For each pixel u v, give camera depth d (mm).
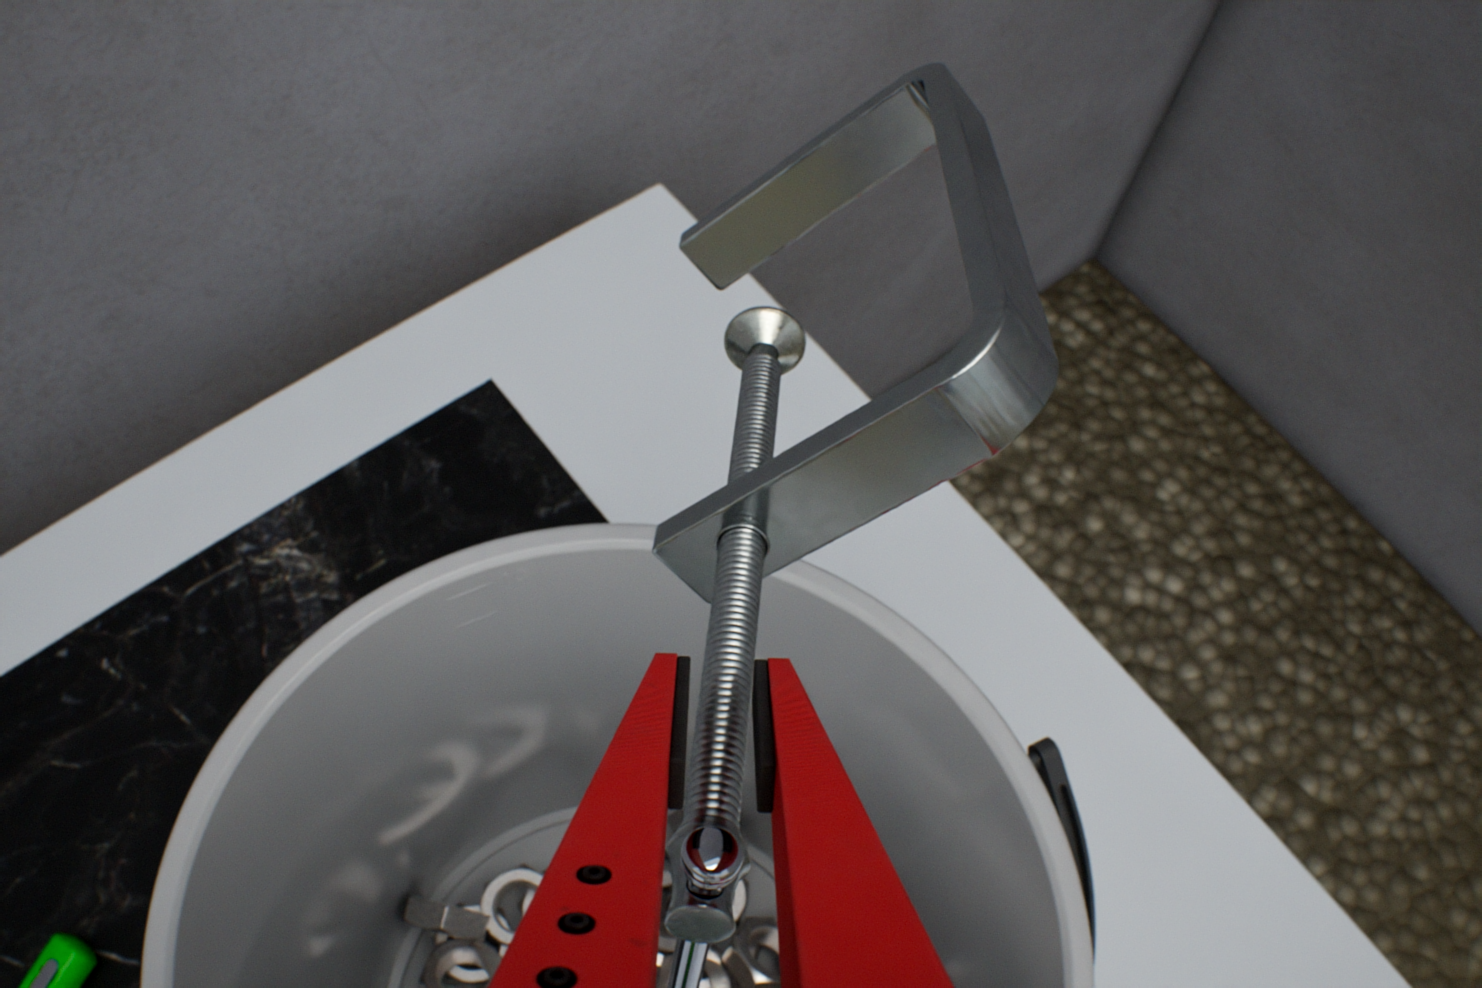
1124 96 1407
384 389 726
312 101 659
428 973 548
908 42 1016
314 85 652
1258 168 1467
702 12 819
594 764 573
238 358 776
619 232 794
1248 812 653
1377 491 1587
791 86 956
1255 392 1675
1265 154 1447
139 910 579
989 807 414
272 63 621
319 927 472
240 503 685
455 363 738
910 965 115
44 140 561
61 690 625
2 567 654
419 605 412
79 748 612
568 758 562
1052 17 1145
